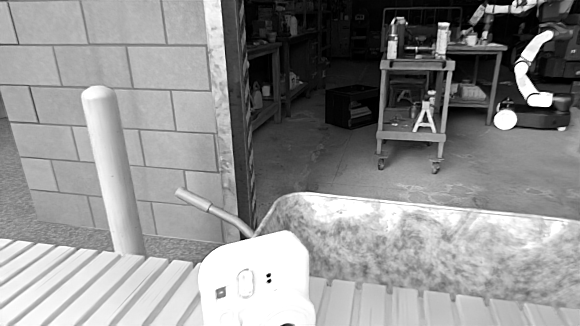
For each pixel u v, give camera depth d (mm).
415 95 4988
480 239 1115
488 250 1112
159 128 1924
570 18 5791
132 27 1766
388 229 1180
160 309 486
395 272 1175
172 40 1745
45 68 1949
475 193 2610
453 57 9830
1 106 4742
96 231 2229
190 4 1669
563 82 6478
